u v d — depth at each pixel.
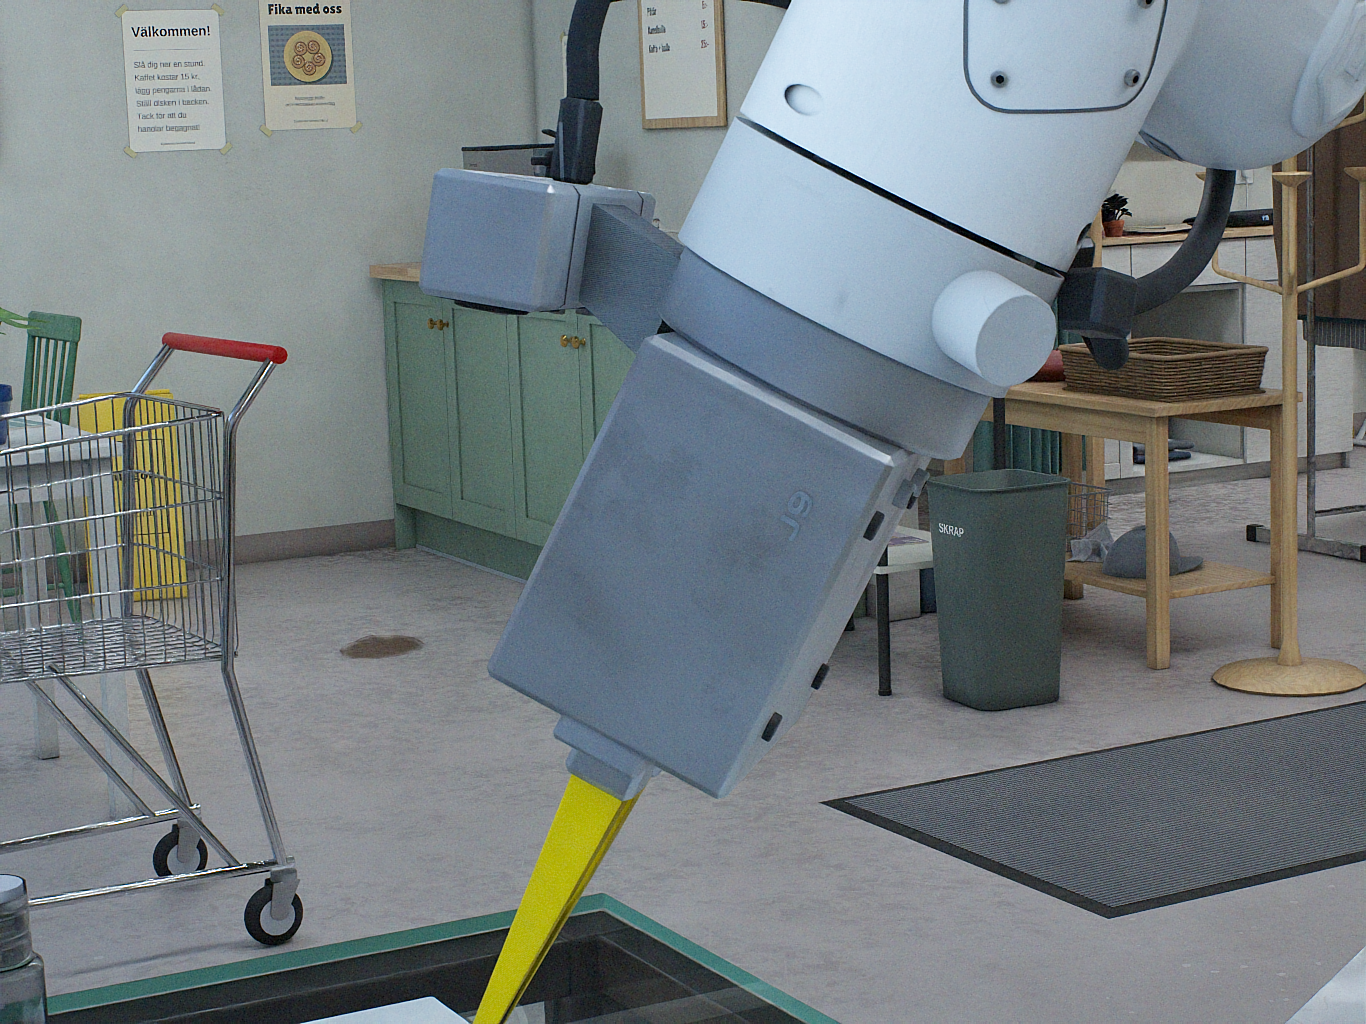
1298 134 0.564
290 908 4.150
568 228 0.506
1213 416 6.293
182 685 6.189
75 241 7.588
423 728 5.649
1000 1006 3.745
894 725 5.518
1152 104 0.530
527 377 7.122
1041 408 6.284
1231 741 5.246
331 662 6.401
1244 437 8.930
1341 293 7.396
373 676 6.216
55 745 5.488
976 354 0.480
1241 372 6.019
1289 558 5.750
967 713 5.604
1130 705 5.622
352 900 4.386
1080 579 6.229
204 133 7.734
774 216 0.493
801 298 0.490
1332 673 5.731
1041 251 0.498
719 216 0.503
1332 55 0.546
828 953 4.015
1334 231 7.394
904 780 5.054
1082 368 6.192
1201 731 5.359
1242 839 4.538
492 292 0.495
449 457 7.666
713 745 0.497
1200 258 0.558
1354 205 7.311
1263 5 0.518
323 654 6.505
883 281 0.487
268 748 5.513
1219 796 4.829
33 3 7.447
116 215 7.638
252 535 7.958
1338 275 5.701
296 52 7.841
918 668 6.083
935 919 4.166
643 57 7.511
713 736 0.496
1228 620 6.517
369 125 7.985
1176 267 0.548
